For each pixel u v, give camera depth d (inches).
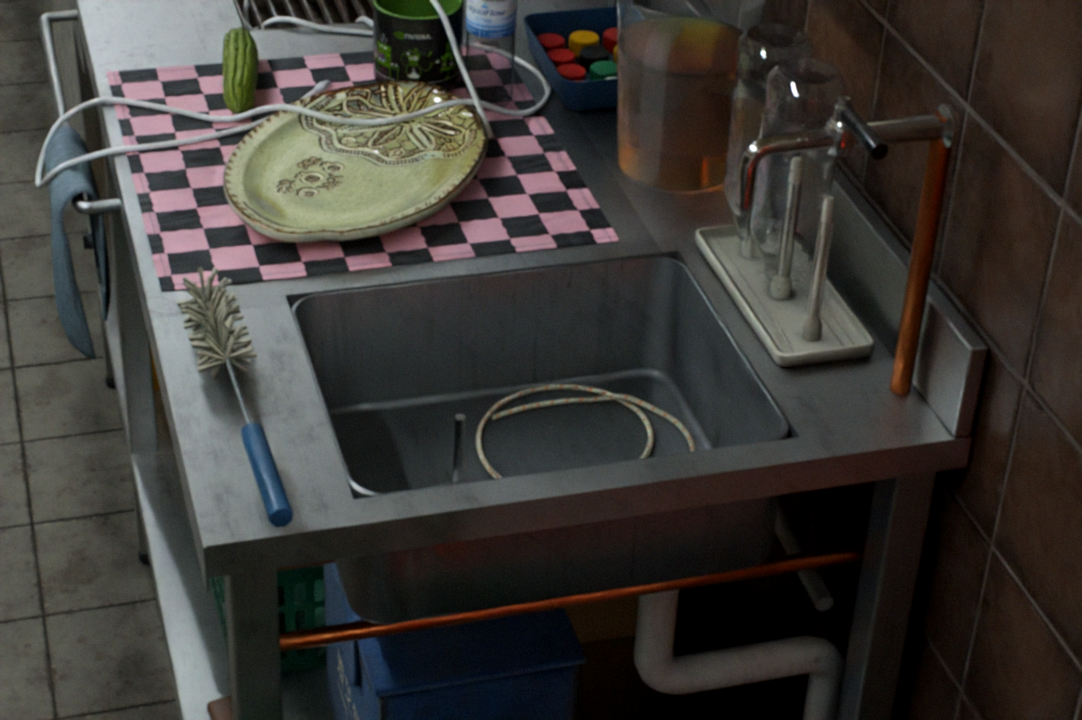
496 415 72.01
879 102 67.74
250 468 60.84
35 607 106.35
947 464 64.08
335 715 88.90
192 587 96.70
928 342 64.50
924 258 62.67
